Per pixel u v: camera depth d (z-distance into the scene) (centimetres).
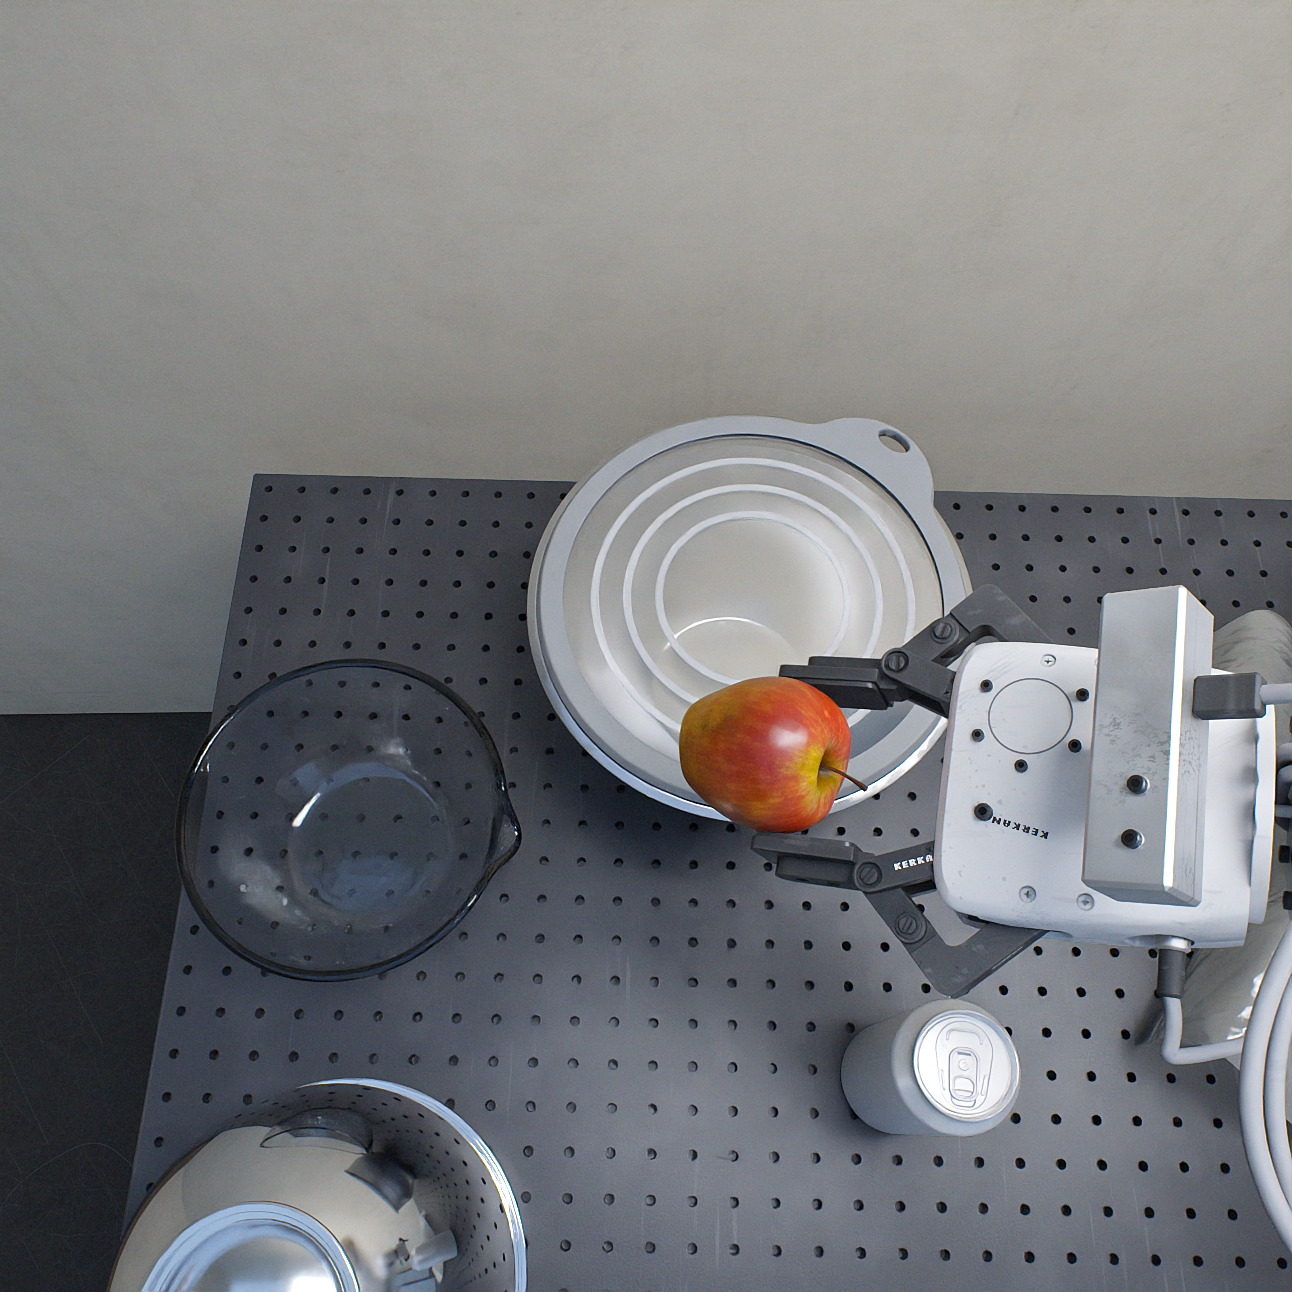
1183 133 69.1
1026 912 38.0
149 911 151.6
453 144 68.9
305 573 85.7
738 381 91.4
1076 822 37.9
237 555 117.5
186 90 65.0
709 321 84.5
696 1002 74.2
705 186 72.3
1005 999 74.5
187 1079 72.1
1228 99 66.8
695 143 69.1
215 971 74.6
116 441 97.8
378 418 95.3
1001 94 66.2
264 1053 72.7
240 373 89.3
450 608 84.8
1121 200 74.0
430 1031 73.3
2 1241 136.6
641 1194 69.9
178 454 99.8
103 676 147.9
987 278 80.7
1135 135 69.1
